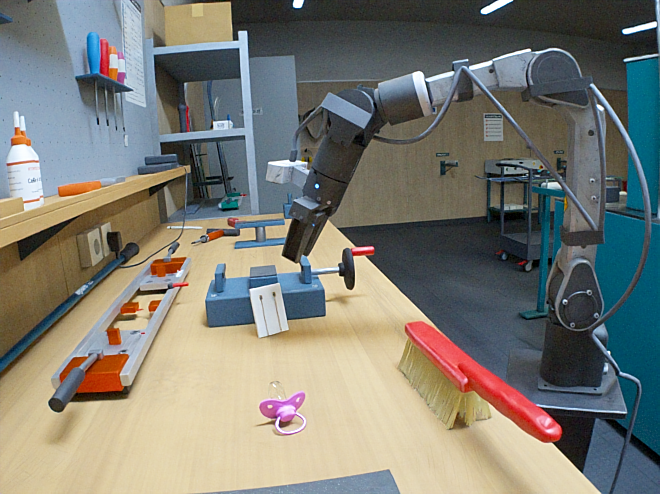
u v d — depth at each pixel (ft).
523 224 19.824
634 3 13.551
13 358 1.899
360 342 2.159
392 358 1.974
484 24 18.706
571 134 1.685
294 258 2.113
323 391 1.735
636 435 4.824
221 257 4.035
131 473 1.260
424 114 1.829
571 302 1.705
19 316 2.288
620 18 15.723
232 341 2.243
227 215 6.614
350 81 18.666
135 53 5.102
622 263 5.128
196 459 1.341
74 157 3.198
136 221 5.075
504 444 1.316
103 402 1.674
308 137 18.908
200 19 6.045
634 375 4.928
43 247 2.687
